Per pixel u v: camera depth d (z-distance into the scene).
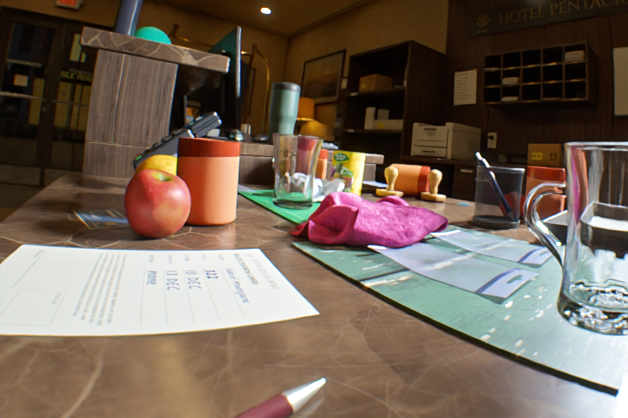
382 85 3.023
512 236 0.456
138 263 0.202
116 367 0.095
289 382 0.120
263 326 0.164
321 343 0.157
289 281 0.235
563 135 2.094
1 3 2.262
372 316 0.196
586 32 2.031
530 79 2.183
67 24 2.962
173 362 0.112
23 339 0.082
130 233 0.263
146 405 0.082
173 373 0.105
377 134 3.036
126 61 0.558
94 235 0.231
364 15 3.878
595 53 1.948
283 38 5.261
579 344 0.157
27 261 0.143
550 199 0.595
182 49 0.642
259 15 4.502
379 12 3.677
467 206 0.745
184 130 0.496
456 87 2.777
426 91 2.733
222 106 0.908
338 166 0.744
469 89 2.681
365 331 0.176
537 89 2.144
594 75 1.902
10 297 0.102
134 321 0.131
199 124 0.512
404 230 0.356
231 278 0.218
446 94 2.846
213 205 0.347
